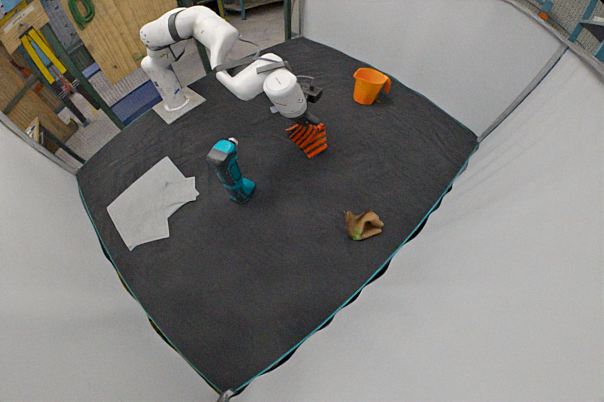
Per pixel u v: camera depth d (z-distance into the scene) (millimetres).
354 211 732
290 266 675
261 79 445
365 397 190
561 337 65
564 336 63
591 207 95
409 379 167
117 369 324
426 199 751
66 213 563
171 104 836
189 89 917
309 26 1003
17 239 275
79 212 660
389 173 780
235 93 463
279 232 707
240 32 2425
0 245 210
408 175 780
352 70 981
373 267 675
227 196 743
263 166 781
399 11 615
